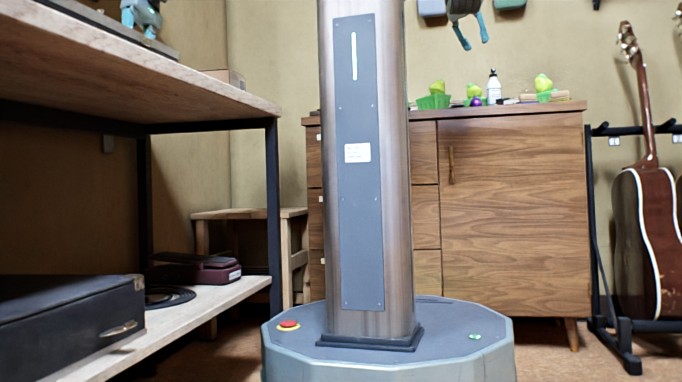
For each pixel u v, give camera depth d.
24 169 1.119
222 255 1.949
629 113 1.871
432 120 1.617
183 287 1.280
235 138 2.179
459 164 1.580
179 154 1.768
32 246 1.132
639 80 1.701
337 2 0.908
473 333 0.944
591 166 1.732
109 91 0.972
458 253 1.576
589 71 1.901
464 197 1.575
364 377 0.797
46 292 0.754
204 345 1.750
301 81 2.124
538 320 1.915
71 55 0.705
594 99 1.896
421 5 1.959
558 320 1.838
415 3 2.035
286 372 0.874
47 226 1.177
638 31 1.870
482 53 1.980
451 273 1.580
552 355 1.542
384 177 0.879
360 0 0.895
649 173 1.531
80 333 0.726
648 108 1.665
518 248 1.541
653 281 1.428
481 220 1.564
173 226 1.712
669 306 1.398
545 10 1.936
